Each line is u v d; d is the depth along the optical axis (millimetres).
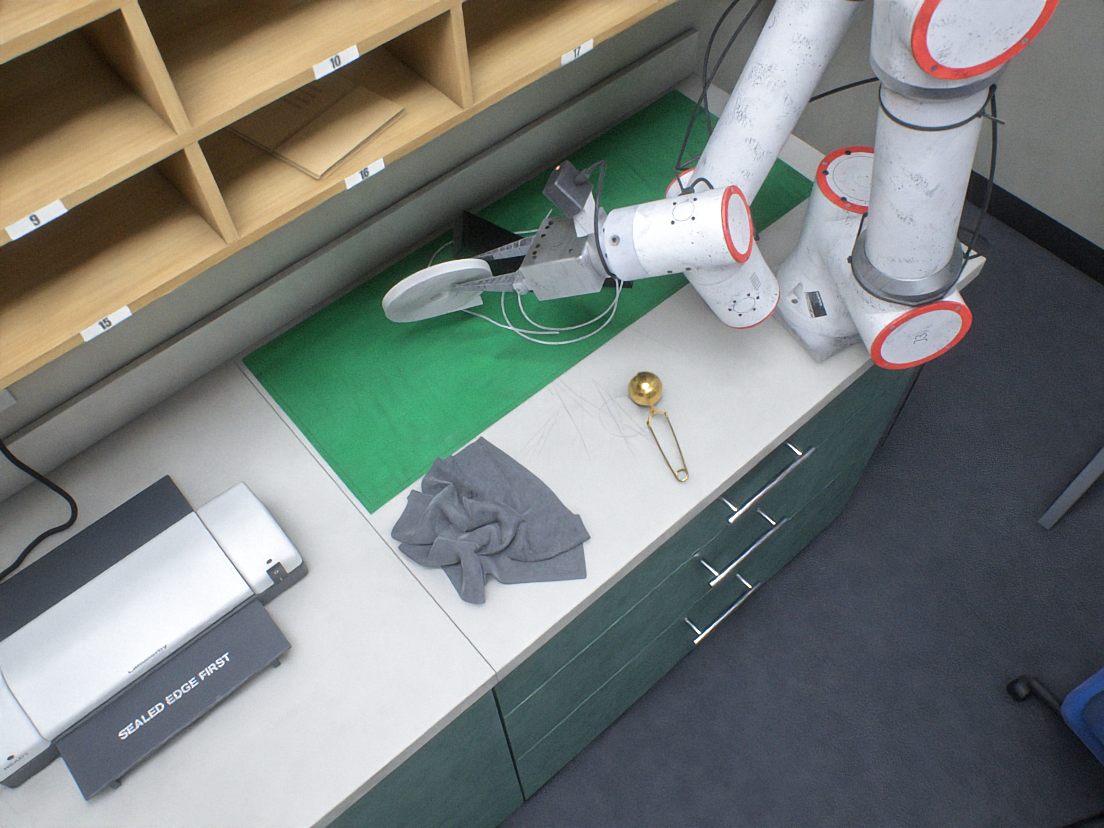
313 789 959
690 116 1515
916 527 2077
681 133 1493
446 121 845
